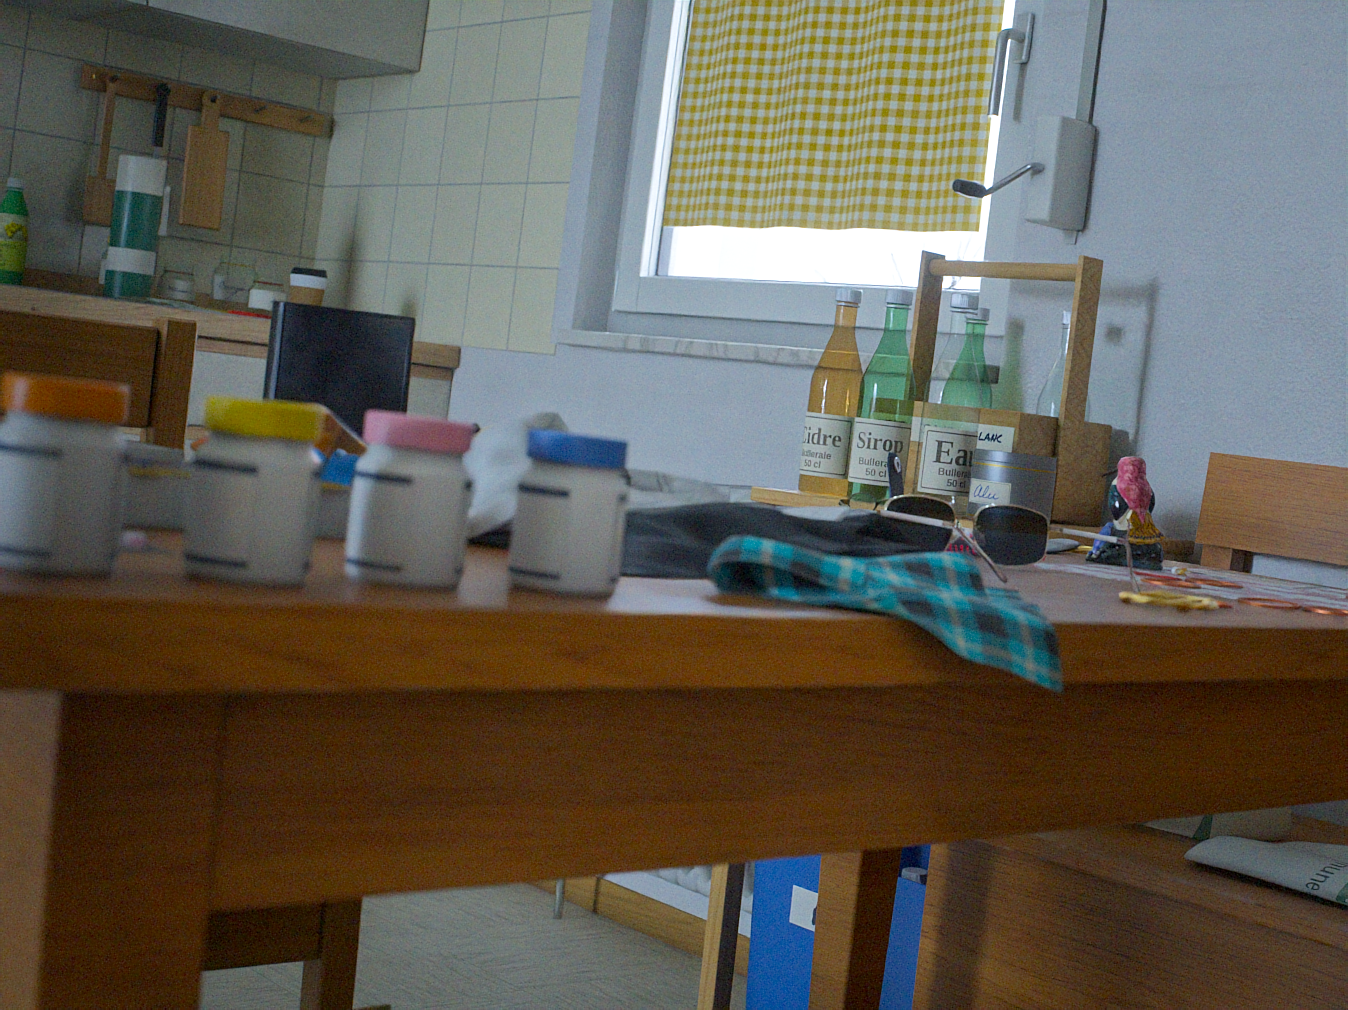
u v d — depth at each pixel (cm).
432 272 357.1
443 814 78.3
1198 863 185.2
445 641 71.0
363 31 354.9
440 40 360.9
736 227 309.8
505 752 80.3
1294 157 231.6
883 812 97.8
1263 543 224.6
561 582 79.6
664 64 322.4
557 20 335.4
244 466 68.5
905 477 231.2
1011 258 267.6
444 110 358.2
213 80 366.8
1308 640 115.0
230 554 68.6
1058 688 92.3
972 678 93.1
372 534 74.6
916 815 99.6
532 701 81.1
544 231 333.6
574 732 82.9
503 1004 258.3
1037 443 233.6
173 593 64.1
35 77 341.0
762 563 90.7
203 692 69.1
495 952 282.1
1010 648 91.7
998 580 122.3
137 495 85.8
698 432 302.3
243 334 316.7
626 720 84.9
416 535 74.8
